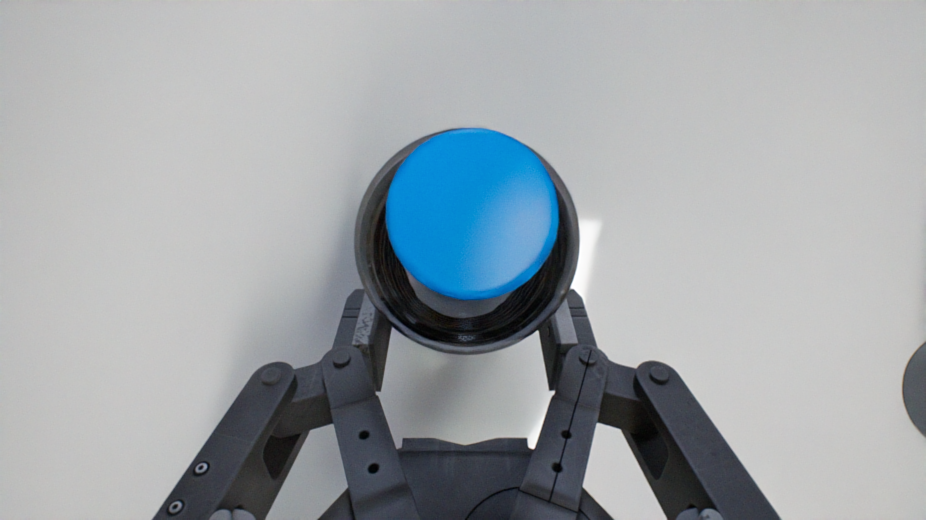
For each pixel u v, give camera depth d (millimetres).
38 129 252
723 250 251
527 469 106
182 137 252
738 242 252
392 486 103
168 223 249
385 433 114
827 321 250
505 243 72
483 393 246
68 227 249
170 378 245
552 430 114
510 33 257
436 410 245
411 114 254
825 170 254
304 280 248
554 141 254
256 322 247
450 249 72
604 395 136
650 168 253
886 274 251
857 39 258
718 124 255
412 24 257
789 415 247
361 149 253
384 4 257
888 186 254
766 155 254
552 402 121
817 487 245
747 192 253
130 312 247
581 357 137
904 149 255
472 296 72
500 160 73
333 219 250
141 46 255
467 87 255
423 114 254
